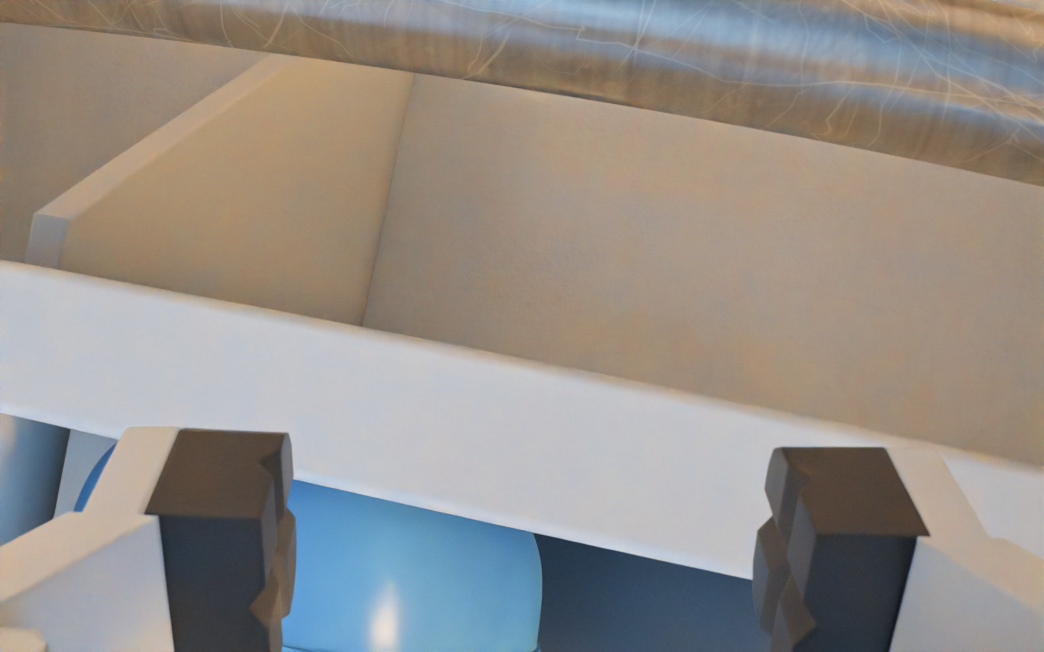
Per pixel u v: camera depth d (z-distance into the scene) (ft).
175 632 0.348
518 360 0.547
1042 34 0.522
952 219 1.416
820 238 1.450
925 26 0.532
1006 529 0.498
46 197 1.667
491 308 1.535
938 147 0.554
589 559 1.057
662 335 1.490
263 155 1.084
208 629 0.346
